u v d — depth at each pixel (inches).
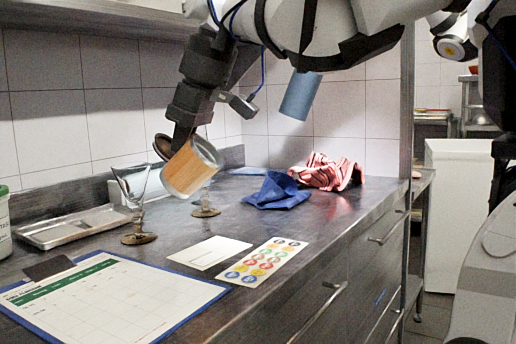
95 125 41.94
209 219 36.14
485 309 26.76
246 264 25.85
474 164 77.57
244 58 55.51
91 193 40.82
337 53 17.04
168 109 25.64
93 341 17.57
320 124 56.27
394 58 48.83
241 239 30.75
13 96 34.39
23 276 24.87
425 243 72.08
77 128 40.16
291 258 26.76
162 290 22.50
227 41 23.71
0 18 28.91
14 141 34.80
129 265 26.11
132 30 38.96
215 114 58.64
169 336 18.20
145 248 29.50
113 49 43.03
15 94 34.52
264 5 17.44
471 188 78.61
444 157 79.15
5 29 33.17
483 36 22.66
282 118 59.60
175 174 25.36
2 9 26.29
